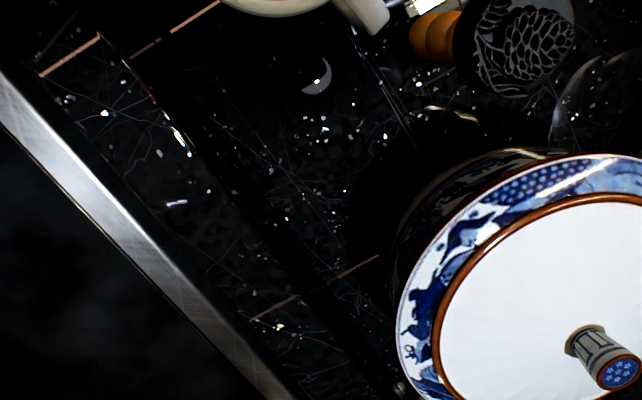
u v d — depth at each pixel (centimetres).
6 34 12.3
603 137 21.5
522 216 12.8
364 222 21.7
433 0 17.8
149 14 16.6
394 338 15.0
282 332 18.0
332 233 21.7
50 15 12.2
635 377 12.6
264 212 18.8
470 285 13.4
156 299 16.7
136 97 13.4
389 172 20.7
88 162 14.6
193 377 18.6
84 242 15.4
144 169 14.4
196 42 17.3
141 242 15.8
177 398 19.0
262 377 19.3
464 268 13.2
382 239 22.3
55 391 17.9
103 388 18.2
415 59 18.7
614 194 12.8
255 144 19.3
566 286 13.2
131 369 18.0
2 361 17.0
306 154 19.8
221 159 16.9
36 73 12.8
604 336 13.1
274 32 17.5
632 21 19.2
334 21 17.6
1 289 15.7
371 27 13.5
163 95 14.4
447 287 13.5
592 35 19.2
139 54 14.3
